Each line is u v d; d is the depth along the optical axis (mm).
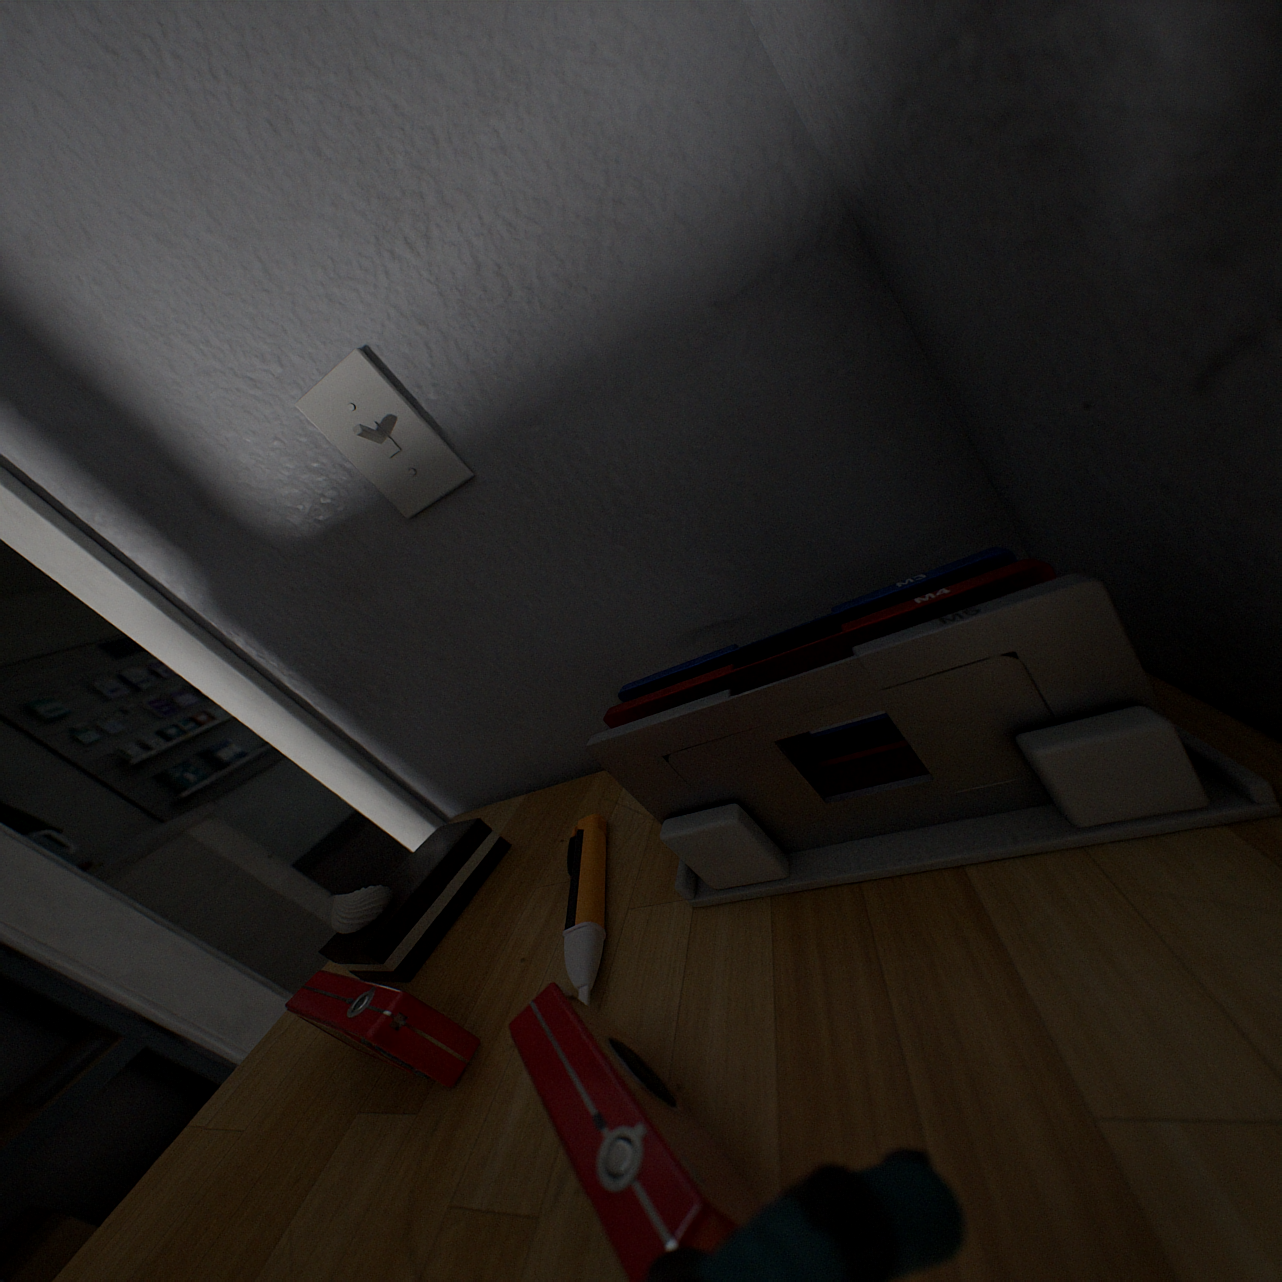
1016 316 181
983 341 210
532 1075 151
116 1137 1188
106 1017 1087
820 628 238
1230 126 93
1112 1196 110
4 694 2384
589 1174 119
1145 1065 126
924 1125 135
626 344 290
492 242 276
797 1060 163
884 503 310
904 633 178
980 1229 114
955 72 140
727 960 210
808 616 358
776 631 368
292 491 379
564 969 249
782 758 210
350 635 443
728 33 221
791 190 244
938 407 280
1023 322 179
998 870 190
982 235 171
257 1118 254
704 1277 67
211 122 270
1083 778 170
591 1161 122
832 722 196
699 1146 136
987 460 279
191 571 437
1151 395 148
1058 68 114
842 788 250
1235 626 178
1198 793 166
